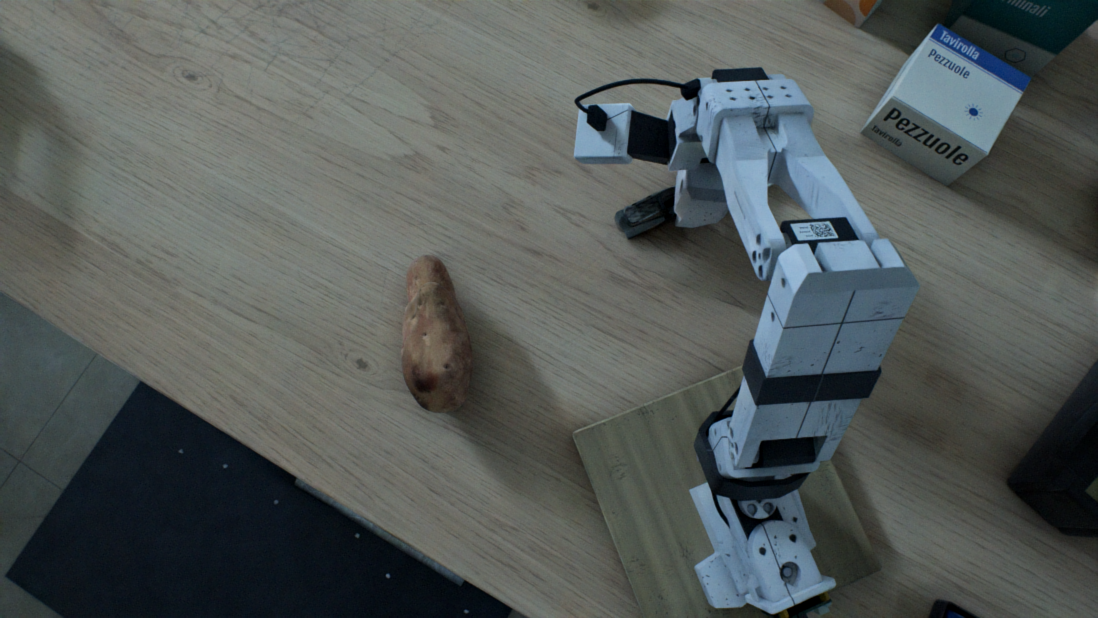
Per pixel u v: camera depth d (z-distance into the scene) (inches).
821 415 13.27
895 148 22.50
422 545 19.48
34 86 23.10
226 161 22.44
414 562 52.67
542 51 23.61
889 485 20.03
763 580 15.95
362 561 52.64
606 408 20.52
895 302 11.01
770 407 12.94
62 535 52.82
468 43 23.66
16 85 23.11
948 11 24.18
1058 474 18.05
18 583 51.88
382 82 23.24
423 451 20.15
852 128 22.99
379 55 23.51
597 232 21.94
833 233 11.80
